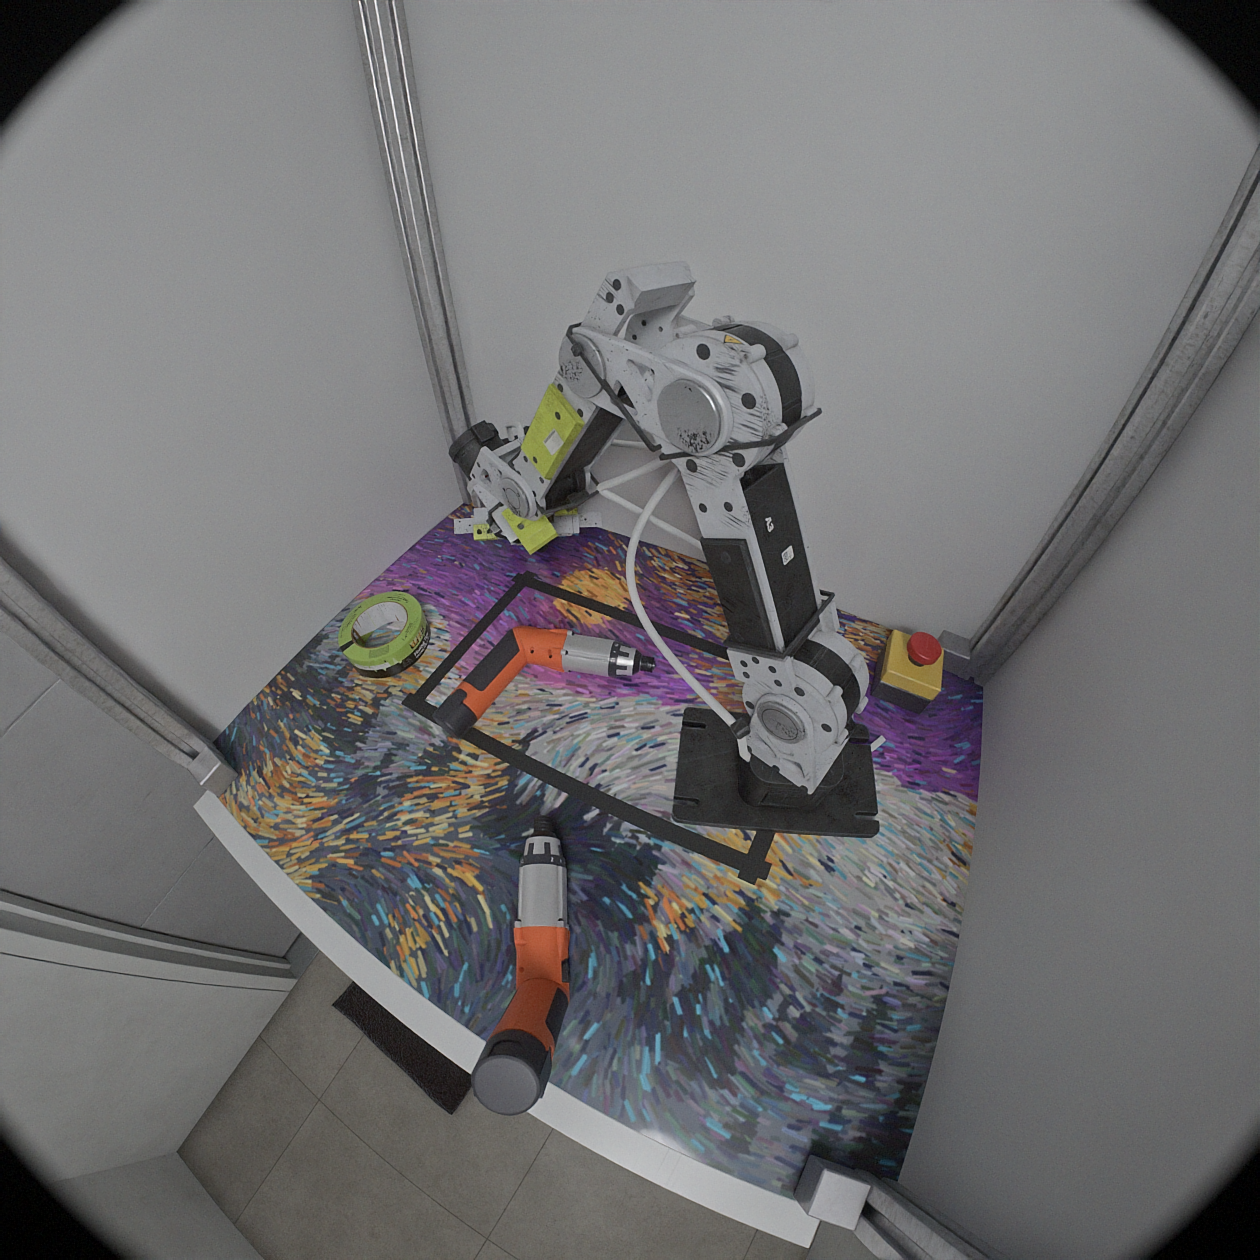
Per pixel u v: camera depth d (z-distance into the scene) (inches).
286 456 18.37
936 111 8.76
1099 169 7.64
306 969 33.46
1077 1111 5.80
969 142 8.95
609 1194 23.75
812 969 13.74
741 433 9.28
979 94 7.91
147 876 20.93
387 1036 30.39
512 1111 7.52
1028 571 16.92
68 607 11.66
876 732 19.73
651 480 24.58
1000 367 13.07
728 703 20.89
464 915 15.03
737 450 9.62
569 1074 11.74
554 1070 11.81
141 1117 18.53
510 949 14.34
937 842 16.33
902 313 13.61
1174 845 6.96
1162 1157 3.75
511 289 19.70
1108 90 6.21
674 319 11.03
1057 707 13.90
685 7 9.06
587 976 13.83
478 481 18.45
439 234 18.61
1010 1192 5.85
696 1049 12.25
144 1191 16.24
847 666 13.23
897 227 11.71
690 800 17.90
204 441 14.67
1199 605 8.29
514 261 18.53
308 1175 22.41
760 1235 21.37
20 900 13.55
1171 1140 3.81
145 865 20.74
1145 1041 5.37
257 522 18.22
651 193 14.25
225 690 19.08
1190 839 6.60
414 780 18.40
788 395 9.10
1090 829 9.95
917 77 8.31
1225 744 6.51
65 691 15.36
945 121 8.85
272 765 18.44
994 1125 7.51
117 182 8.04
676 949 14.42
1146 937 6.63
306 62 10.42
